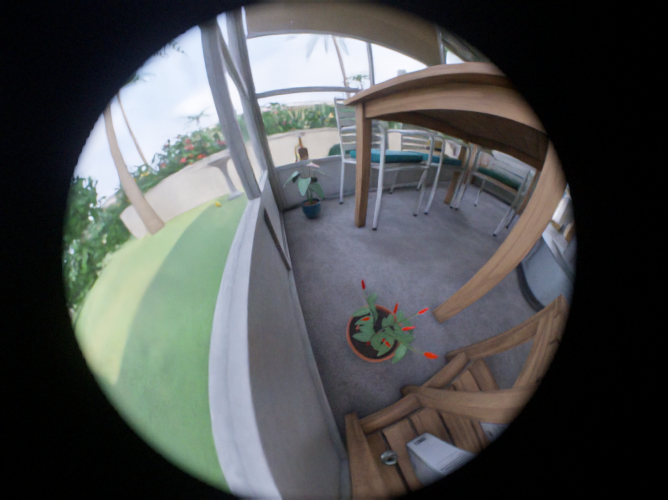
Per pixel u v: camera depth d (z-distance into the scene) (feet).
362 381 1.037
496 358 0.671
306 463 0.205
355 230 2.862
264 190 1.571
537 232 0.248
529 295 0.819
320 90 2.078
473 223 2.582
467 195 3.998
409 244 2.348
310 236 2.898
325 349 1.335
